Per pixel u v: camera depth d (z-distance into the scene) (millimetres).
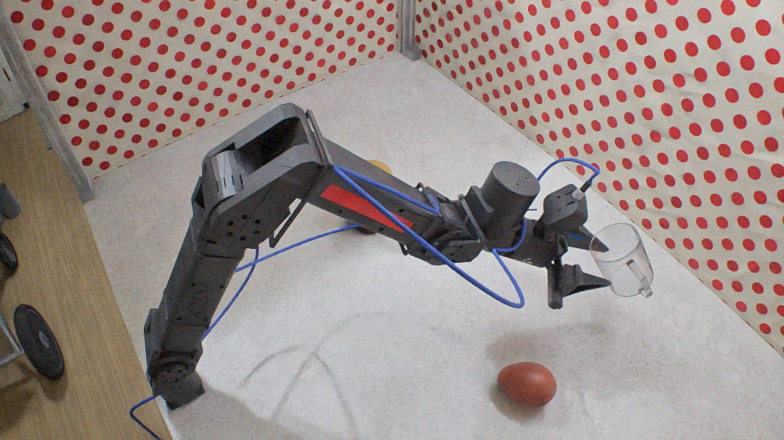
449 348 726
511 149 992
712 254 748
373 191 492
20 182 2203
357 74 1159
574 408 663
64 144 841
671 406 657
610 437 634
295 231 865
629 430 639
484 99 1075
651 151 771
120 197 921
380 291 788
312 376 700
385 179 525
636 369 696
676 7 617
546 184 932
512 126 1112
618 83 766
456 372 702
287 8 973
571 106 876
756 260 678
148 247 845
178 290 509
